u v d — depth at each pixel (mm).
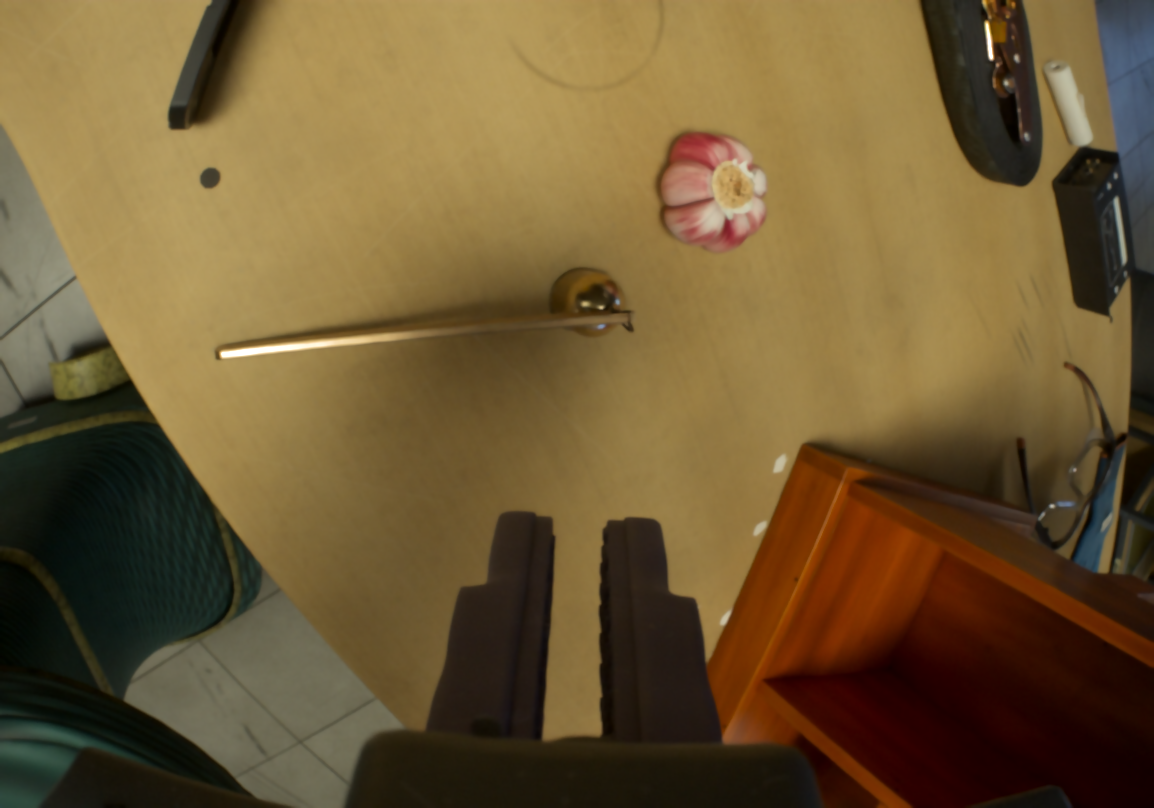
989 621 423
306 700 1265
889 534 427
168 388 255
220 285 254
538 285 317
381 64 256
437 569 336
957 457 512
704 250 351
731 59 325
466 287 302
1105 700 327
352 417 296
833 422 430
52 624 494
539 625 106
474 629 103
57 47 189
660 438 373
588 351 338
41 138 197
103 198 219
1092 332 586
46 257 834
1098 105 506
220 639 1149
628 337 346
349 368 289
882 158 388
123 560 704
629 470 370
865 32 357
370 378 295
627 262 334
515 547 124
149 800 52
